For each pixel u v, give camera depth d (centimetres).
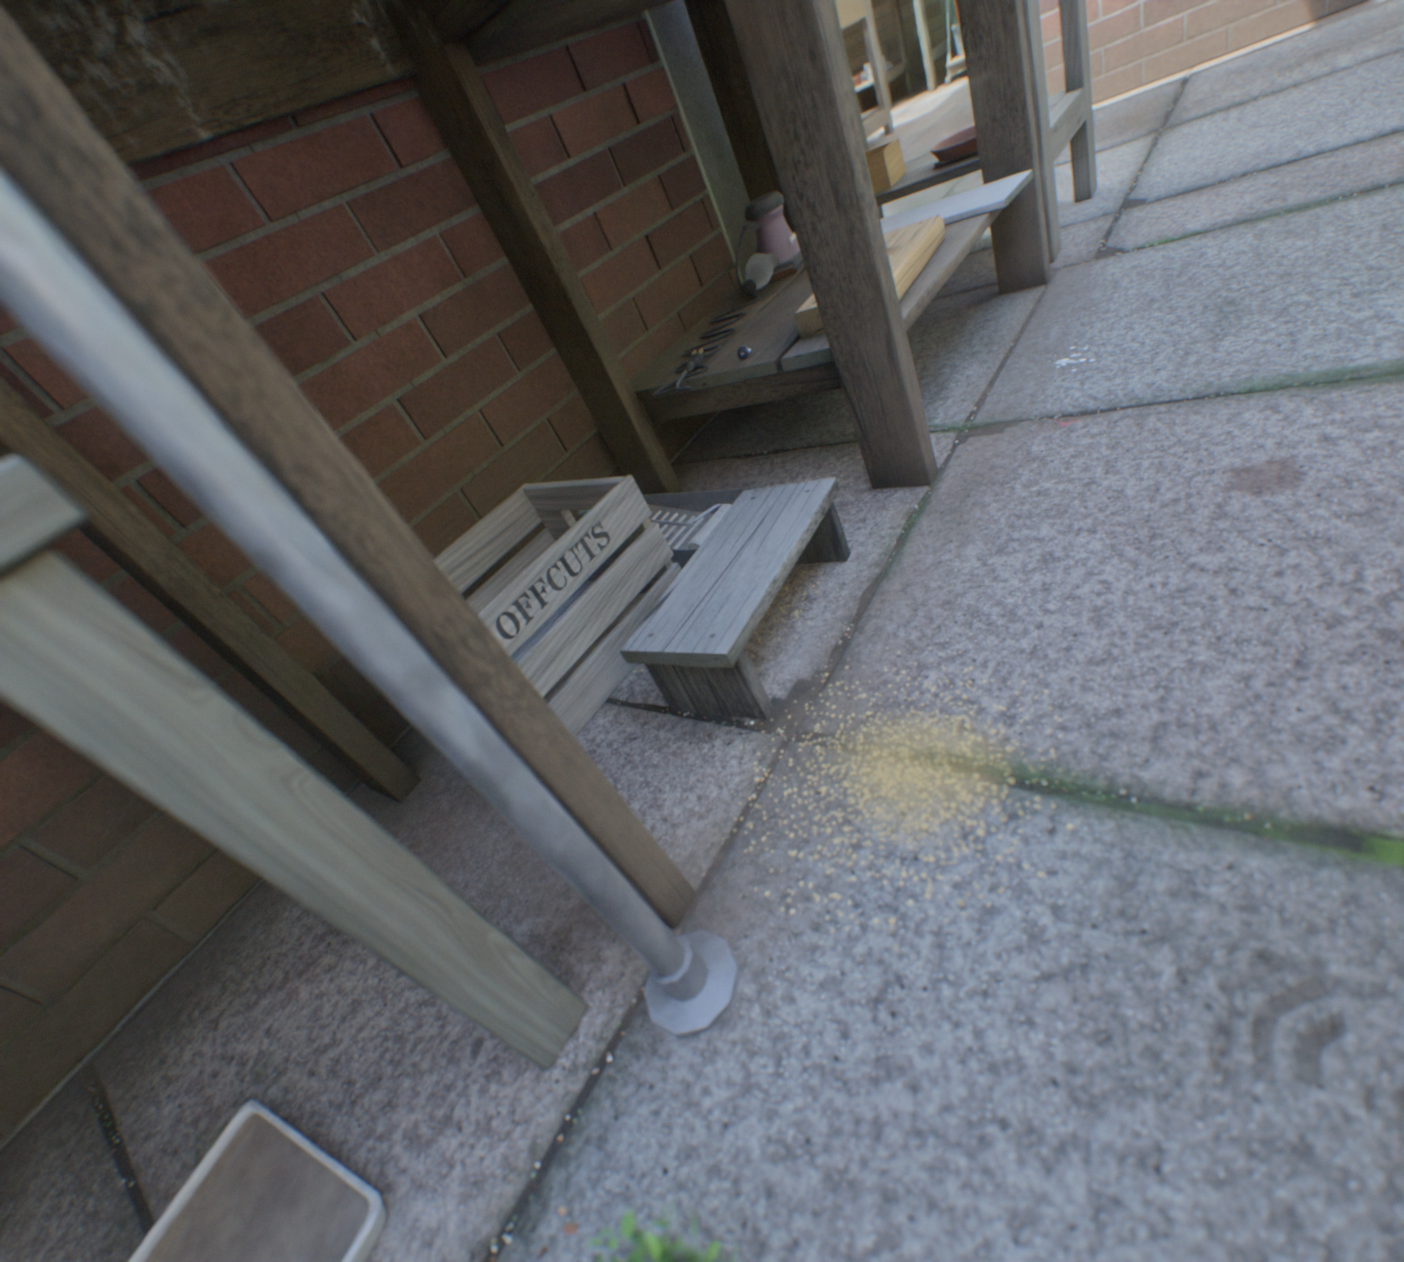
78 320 22.5
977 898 49.1
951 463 95.3
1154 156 162.7
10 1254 59.7
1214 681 54.4
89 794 73.6
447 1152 50.8
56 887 71.9
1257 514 65.6
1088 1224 34.7
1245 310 94.3
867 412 90.2
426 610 38.1
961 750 59.1
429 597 38.2
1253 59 192.7
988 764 57.1
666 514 115.7
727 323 122.1
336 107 87.3
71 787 72.3
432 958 43.7
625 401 112.2
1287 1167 33.4
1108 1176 35.7
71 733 29.6
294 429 32.4
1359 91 140.0
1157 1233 33.5
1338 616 54.2
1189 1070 37.5
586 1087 50.6
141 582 70.9
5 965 69.3
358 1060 60.3
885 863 54.1
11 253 21.3
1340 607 54.7
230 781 34.3
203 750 33.4
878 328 81.5
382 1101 56.3
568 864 41.1
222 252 79.7
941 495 90.3
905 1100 41.7
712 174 144.0
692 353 110.1
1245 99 167.5
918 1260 36.2
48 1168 65.4
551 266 99.9
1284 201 115.3
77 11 64.1
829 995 48.2
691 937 55.3
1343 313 84.5
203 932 82.4
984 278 146.7
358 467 34.8
